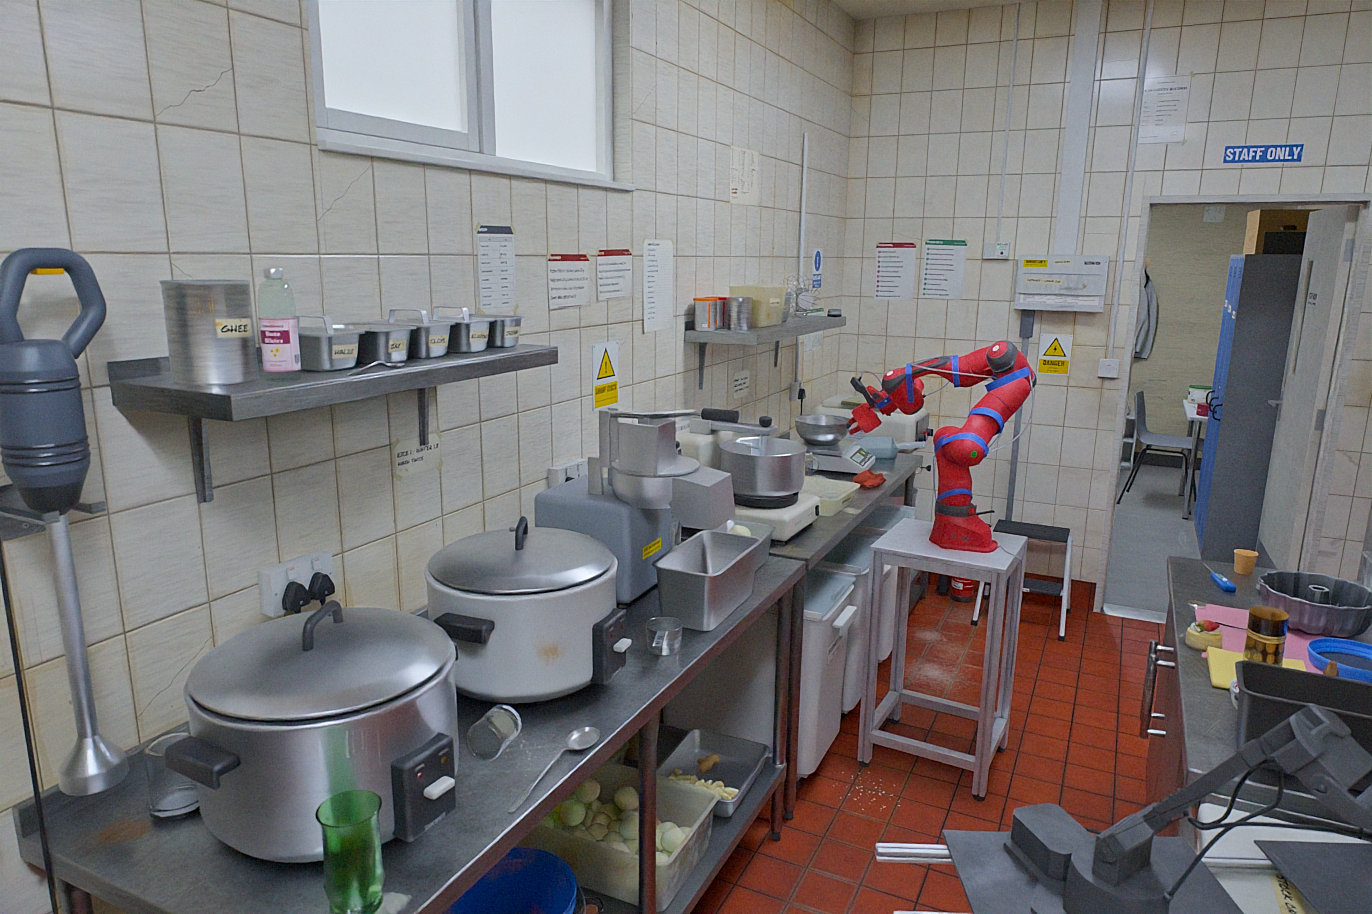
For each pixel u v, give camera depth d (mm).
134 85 1399
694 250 3213
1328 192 3863
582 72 2632
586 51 2639
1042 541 4671
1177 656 2115
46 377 1206
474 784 1500
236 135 1564
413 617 1489
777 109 3770
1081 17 4093
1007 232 4452
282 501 1734
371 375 1530
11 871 1362
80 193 1345
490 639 1677
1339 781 958
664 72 2880
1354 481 4025
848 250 4814
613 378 2795
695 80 3078
